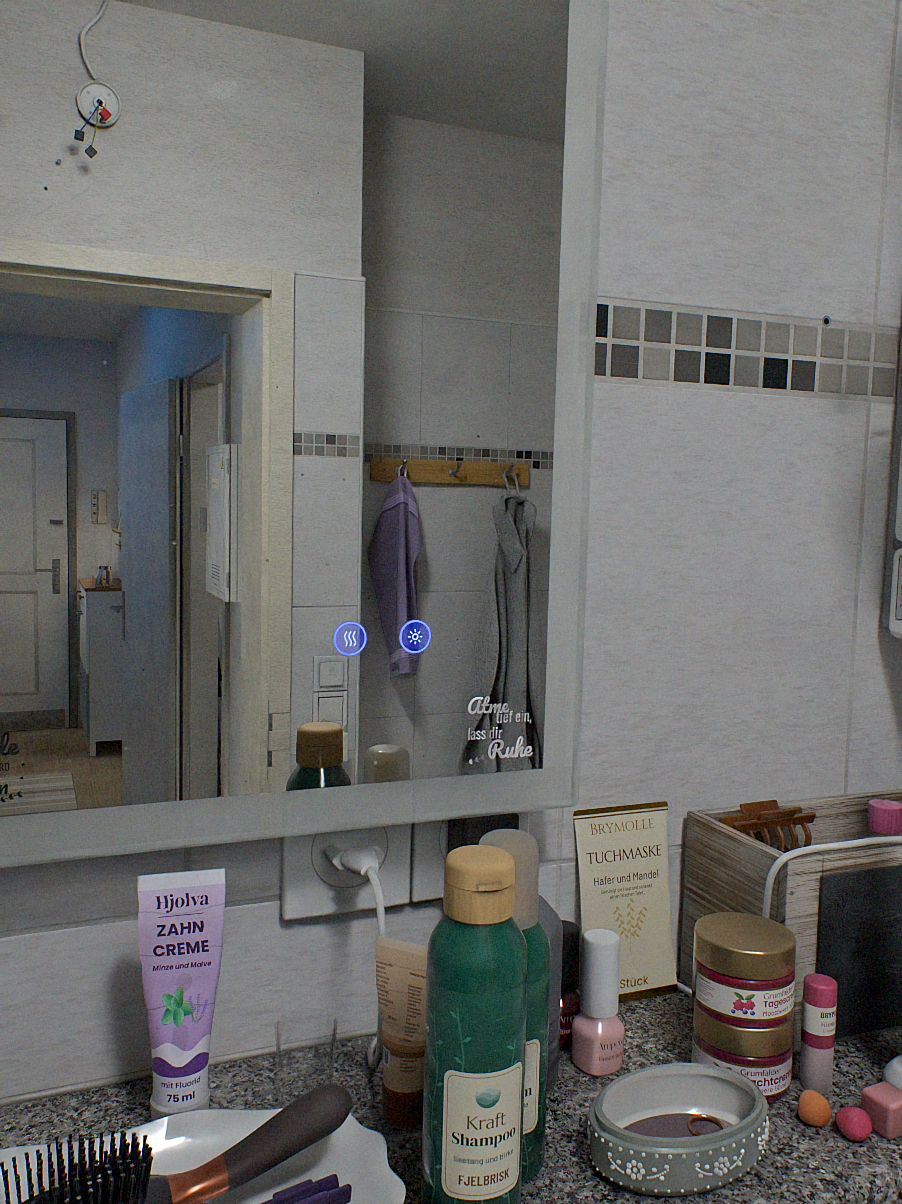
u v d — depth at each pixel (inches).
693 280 28.46
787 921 26.00
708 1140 20.82
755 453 29.80
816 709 31.56
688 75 27.79
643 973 28.98
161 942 22.09
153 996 22.13
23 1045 23.62
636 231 27.64
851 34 29.66
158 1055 22.07
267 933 25.57
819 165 29.68
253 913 25.38
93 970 24.05
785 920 25.98
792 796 31.52
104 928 24.05
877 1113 23.15
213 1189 19.18
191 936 22.26
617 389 27.88
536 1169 21.30
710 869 28.74
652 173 27.66
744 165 28.73
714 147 28.31
